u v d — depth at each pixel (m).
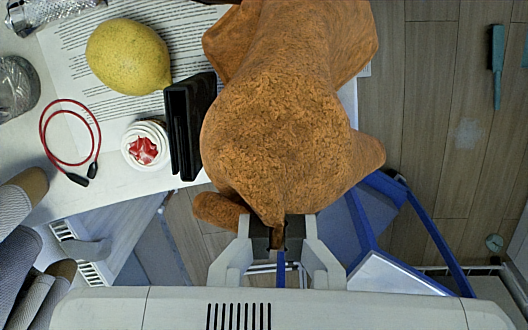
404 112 0.846
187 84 0.193
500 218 1.025
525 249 0.977
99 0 0.204
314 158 0.127
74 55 0.259
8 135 0.347
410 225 1.202
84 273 0.801
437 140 0.883
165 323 0.113
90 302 0.123
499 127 0.755
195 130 0.227
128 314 0.117
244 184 0.122
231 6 0.206
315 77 0.112
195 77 0.228
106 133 0.338
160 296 0.117
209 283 0.124
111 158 0.368
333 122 0.119
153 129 0.294
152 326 0.113
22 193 0.325
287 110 0.116
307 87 0.111
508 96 0.662
